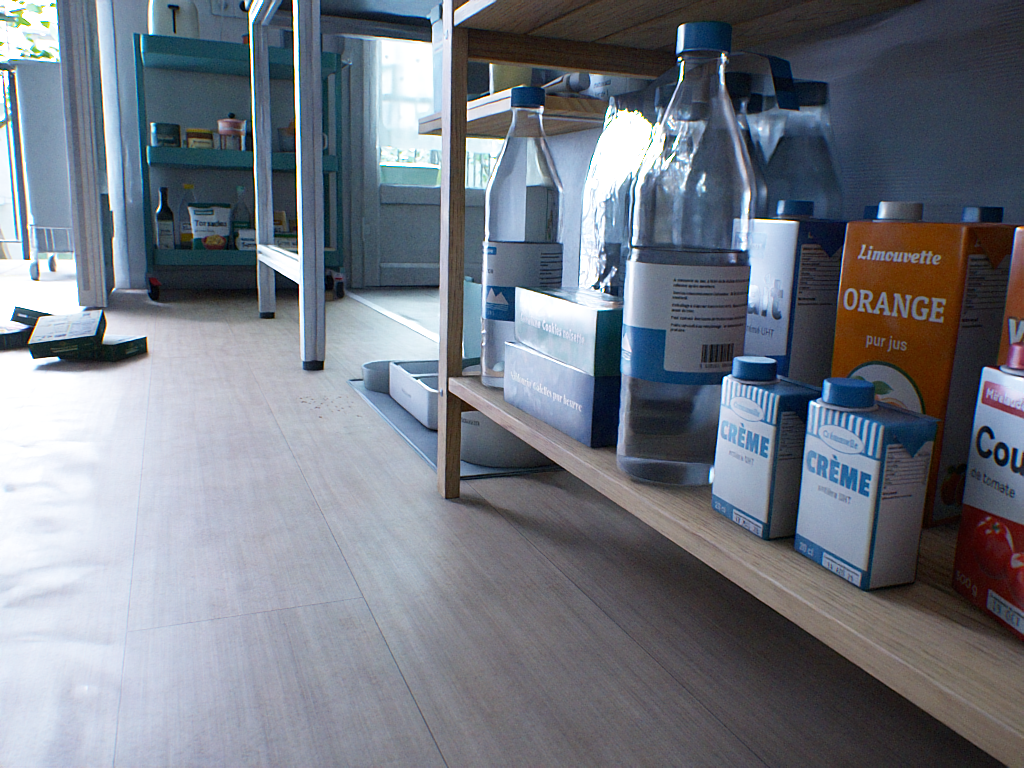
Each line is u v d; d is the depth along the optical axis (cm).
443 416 98.6
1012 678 35.9
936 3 75.0
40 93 335.8
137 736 54.0
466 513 95.3
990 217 60.4
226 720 55.9
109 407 139.0
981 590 41.5
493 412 83.4
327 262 309.8
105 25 303.5
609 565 82.4
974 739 33.8
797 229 60.3
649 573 80.8
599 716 57.6
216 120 323.7
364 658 64.1
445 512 95.4
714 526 52.5
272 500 97.6
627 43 95.2
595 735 55.5
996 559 40.3
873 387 44.9
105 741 53.4
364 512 94.7
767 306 63.7
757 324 65.0
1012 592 39.2
